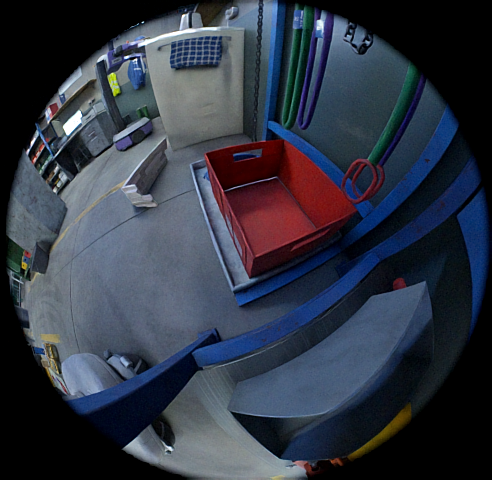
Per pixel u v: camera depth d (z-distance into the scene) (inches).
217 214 19.65
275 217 19.06
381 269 9.85
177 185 24.78
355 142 10.31
